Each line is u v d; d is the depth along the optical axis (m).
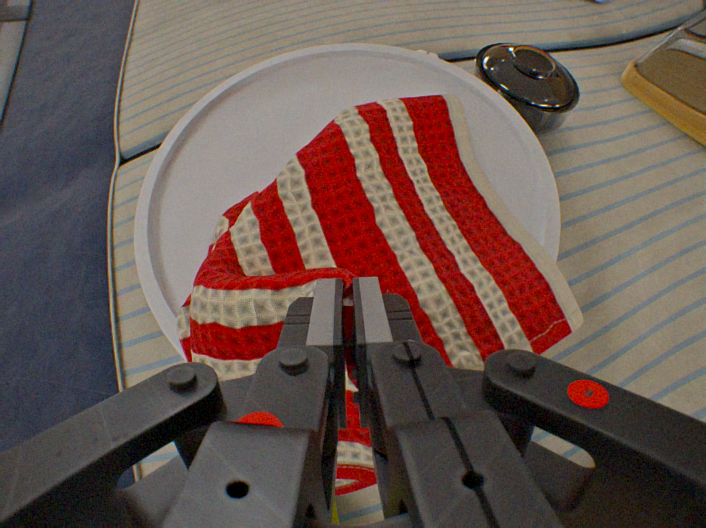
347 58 0.230
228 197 0.187
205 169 0.196
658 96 0.381
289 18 0.498
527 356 0.055
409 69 0.223
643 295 0.300
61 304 0.307
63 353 0.286
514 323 0.144
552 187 0.174
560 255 0.318
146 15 0.563
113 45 0.506
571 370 0.052
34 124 0.435
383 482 0.056
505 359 0.057
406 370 0.056
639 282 0.306
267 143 0.201
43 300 0.309
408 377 0.055
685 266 0.310
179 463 0.057
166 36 0.516
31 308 0.307
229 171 0.194
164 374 0.055
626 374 0.268
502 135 0.197
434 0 0.514
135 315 0.311
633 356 0.274
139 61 0.489
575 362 0.277
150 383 0.052
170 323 0.154
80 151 0.407
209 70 0.453
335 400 0.065
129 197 0.367
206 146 0.203
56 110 0.443
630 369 0.270
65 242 0.338
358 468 0.124
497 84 0.310
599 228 0.329
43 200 0.385
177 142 0.203
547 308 0.147
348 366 0.094
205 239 0.178
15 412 0.264
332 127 0.164
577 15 0.501
